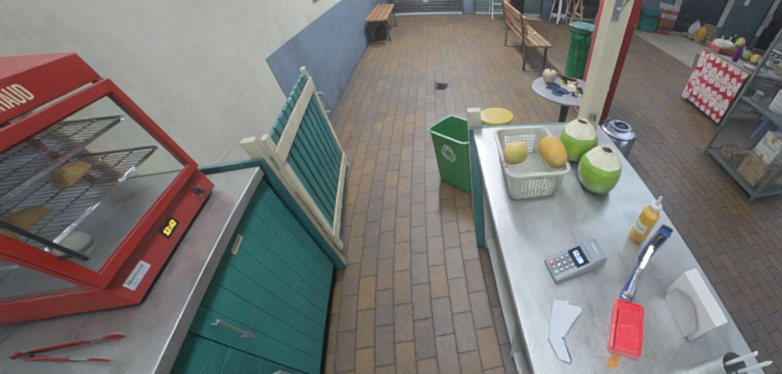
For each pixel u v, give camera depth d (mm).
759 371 644
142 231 600
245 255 879
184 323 599
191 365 609
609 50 955
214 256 726
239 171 952
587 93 1135
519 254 811
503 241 834
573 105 1883
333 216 1601
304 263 1278
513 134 1013
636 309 716
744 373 523
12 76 393
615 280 787
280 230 1111
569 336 676
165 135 683
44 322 524
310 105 1490
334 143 1844
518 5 4979
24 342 490
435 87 3409
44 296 472
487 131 1191
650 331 699
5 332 495
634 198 1013
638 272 774
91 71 515
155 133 656
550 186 917
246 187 902
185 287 639
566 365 631
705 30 7657
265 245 1000
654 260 844
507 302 1598
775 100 2267
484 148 1109
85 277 471
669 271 824
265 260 986
